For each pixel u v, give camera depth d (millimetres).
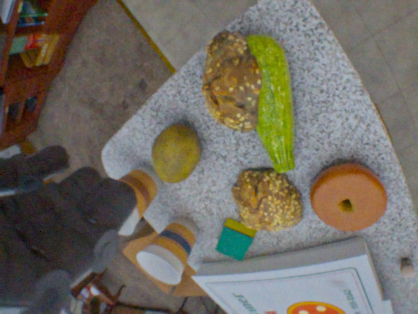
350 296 324
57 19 1147
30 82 1481
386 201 239
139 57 1362
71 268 69
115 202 103
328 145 276
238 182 340
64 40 1376
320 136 275
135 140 402
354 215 263
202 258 495
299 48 239
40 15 1045
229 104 208
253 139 314
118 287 3687
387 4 757
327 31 219
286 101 232
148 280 2897
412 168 1013
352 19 852
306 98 262
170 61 1295
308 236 353
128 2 1210
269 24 239
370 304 315
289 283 361
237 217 392
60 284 62
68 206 123
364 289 304
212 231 435
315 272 326
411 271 270
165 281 390
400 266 291
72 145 2096
